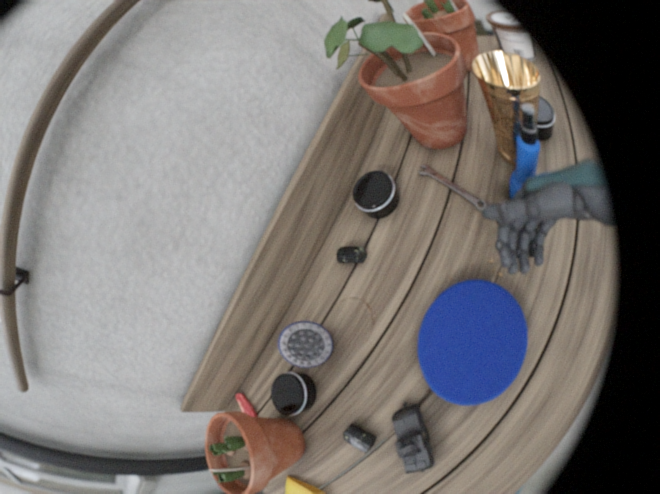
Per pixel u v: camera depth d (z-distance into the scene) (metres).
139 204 0.273
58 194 0.205
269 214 0.374
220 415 0.301
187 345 0.411
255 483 0.202
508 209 0.095
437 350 0.187
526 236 0.102
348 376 0.298
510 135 0.098
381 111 0.348
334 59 0.279
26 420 0.267
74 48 0.092
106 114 0.193
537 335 0.092
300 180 0.341
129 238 0.285
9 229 0.148
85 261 0.263
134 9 0.114
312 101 0.310
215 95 0.247
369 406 0.251
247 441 0.236
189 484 0.812
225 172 0.310
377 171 0.305
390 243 0.304
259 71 0.251
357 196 0.332
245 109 0.276
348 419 0.267
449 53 0.111
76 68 0.115
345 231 0.386
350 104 0.313
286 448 0.268
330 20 0.226
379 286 0.303
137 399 0.410
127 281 0.308
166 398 0.448
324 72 0.288
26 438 0.274
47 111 0.122
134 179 0.254
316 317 0.388
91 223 0.248
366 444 0.209
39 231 0.207
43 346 0.261
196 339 0.415
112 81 0.172
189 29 0.173
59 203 0.211
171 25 0.158
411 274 0.264
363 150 0.372
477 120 0.173
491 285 0.148
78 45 0.092
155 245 0.308
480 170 0.181
